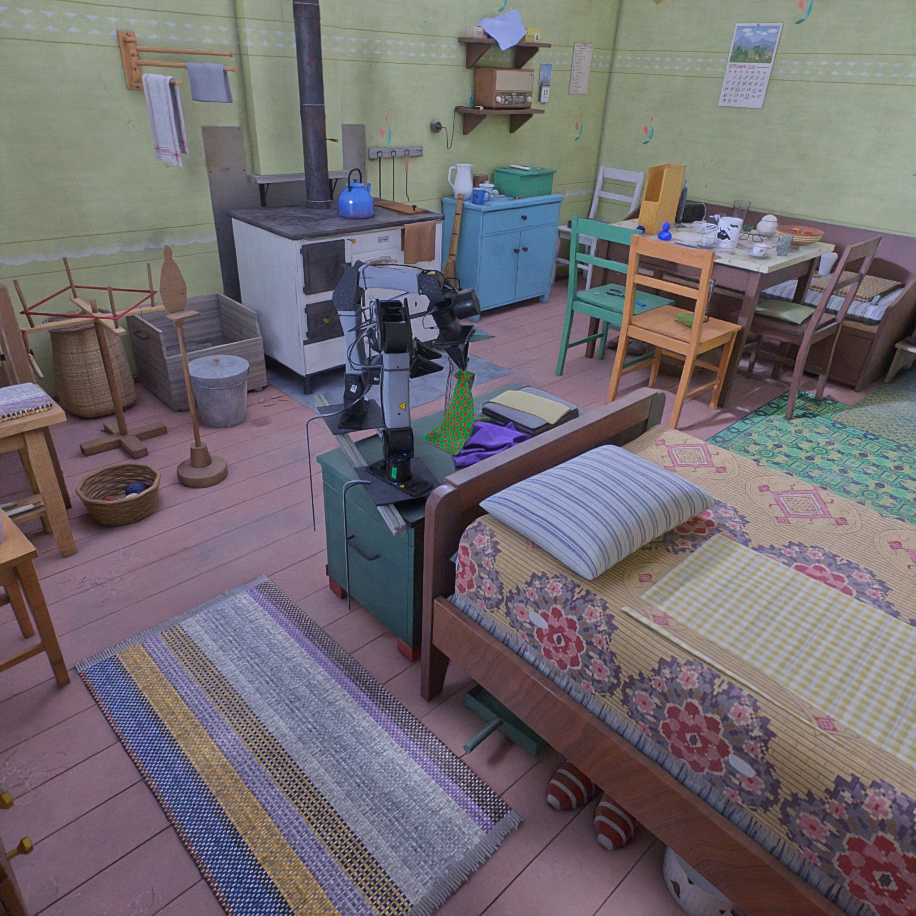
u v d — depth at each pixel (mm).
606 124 5179
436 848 1493
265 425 3156
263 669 1904
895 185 3988
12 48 2670
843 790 1039
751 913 1201
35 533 2388
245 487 2698
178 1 2981
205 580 2214
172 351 3321
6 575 1612
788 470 3004
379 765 1659
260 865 1447
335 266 3225
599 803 1578
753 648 1260
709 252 2836
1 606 1889
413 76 3909
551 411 2162
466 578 1564
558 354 4115
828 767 1058
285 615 2084
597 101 5052
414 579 1794
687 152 4798
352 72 3647
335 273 3240
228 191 3438
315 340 3332
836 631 1311
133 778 1612
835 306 3767
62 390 3073
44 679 1848
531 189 4533
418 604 1852
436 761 1679
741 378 3911
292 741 1706
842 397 3736
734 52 4381
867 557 1521
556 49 4576
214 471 2696
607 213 5409
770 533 1583
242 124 3360
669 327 3244
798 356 3306
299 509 2584
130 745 1679
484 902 1409
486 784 1628
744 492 1744
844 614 1353
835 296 3825
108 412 3144
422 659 1777
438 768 1659
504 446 2003
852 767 1048
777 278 3375
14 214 2875
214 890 1402
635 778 1312
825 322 3410
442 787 1621
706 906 1361
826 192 4251
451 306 1835
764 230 3651
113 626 2024
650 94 4863
